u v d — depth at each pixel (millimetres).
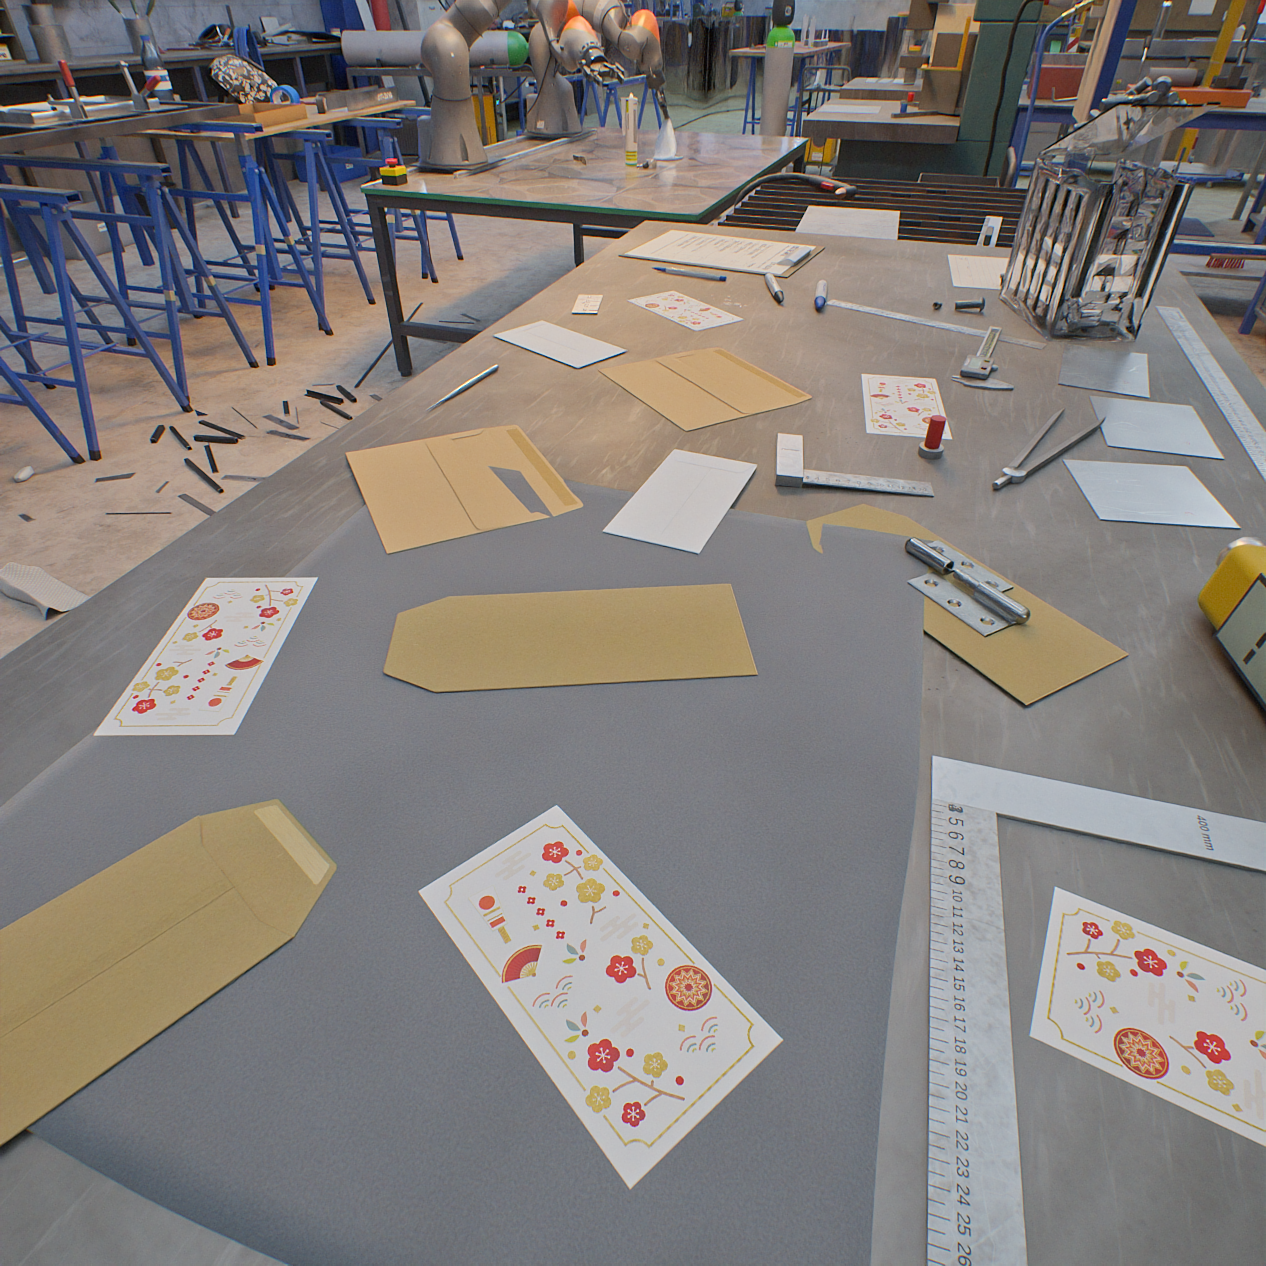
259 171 3226
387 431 877
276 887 425
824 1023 370
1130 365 1033
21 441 2907
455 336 3201
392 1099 344
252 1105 342
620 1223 310
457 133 3137
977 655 577
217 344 3713
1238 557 573
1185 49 6297
